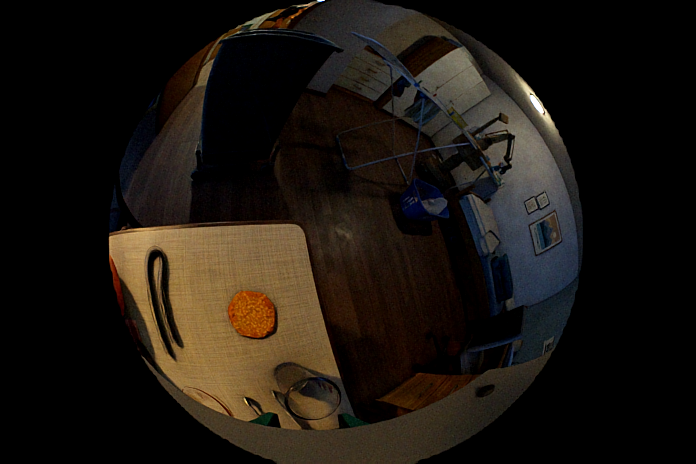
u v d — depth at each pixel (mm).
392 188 1729
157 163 594
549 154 1079
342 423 53
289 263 214
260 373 144
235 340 146
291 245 223
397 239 1499
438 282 1643
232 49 209
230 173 921
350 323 1020
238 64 304
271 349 164
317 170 1296
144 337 61
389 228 1490
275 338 172
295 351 177
